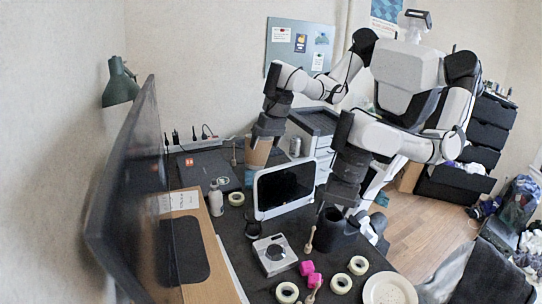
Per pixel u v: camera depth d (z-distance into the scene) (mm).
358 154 471
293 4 1157
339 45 1427
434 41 1620
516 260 957
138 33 905
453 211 1681
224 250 569
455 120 459
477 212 1525
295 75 577
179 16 954
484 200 1766
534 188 1036
